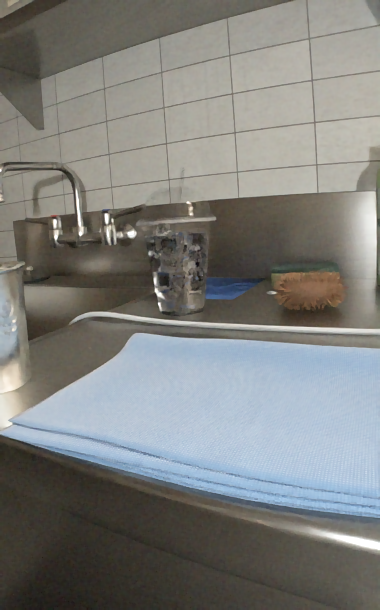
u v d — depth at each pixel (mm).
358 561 131
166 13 641
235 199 717
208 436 199
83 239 810
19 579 266
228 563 160
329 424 203
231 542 156
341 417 209
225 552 159
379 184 537
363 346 331
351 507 142
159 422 218
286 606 156
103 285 759
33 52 742
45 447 206
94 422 220
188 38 711
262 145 696
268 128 684
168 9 628
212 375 282
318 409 220
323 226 656
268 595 159
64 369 327
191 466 177
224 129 721
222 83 703
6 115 972
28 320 856
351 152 630
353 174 636
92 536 207
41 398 271
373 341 341
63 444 200
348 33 587
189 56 719
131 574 200
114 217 771
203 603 179
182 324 434
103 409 238
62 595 242
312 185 672
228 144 724
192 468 175
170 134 773
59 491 204
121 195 857
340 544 133
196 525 163
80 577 225
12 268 273
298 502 150
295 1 611
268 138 688
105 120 836
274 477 161
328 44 605
